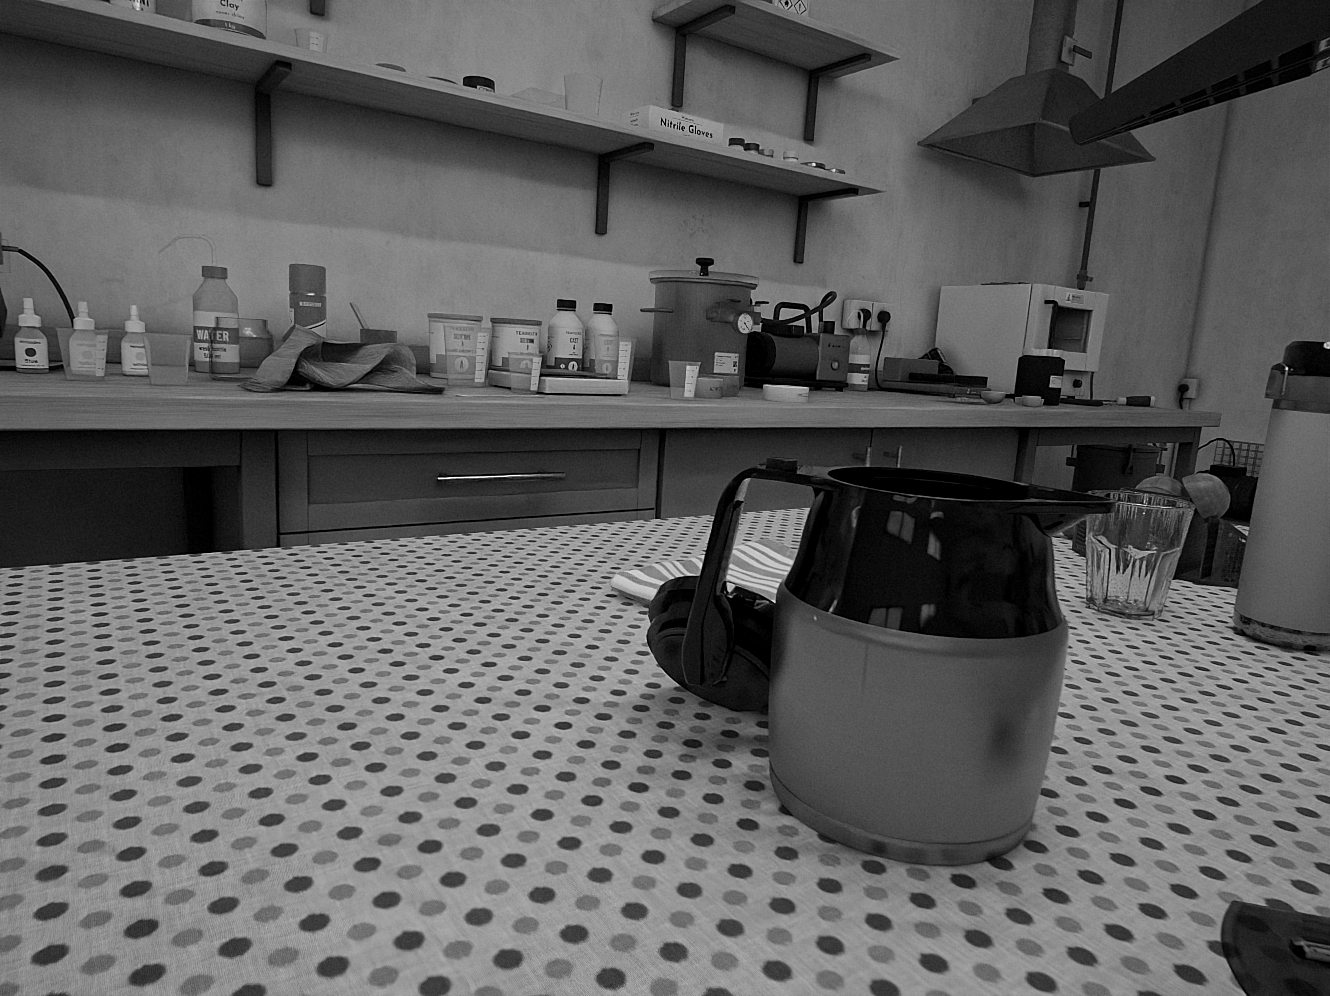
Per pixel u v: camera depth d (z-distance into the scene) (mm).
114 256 1556
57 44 1460
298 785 419
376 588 747
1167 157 3465
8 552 1543
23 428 912
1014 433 2026
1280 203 3533
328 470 1167
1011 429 2017
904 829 379
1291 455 714
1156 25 3263
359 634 632
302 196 1712
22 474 1535
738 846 390
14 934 308
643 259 2177
